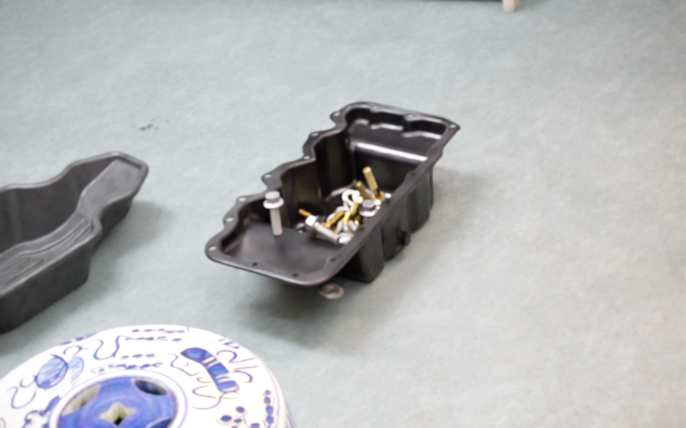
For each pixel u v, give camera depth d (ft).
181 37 10.679
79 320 8.378
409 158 8.870
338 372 7.867
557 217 8.714
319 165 8.903
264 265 8.009
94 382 5.243
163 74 10.314
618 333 7.912
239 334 8.168
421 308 8.201
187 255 8.743
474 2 10.697
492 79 9.904
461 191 8.988
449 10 10.642
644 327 7.931
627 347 7.825
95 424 5.077
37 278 8.320
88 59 10.554
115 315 8.384
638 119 9.403
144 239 8.897
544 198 8.864
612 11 10.432
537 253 8.478
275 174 8.643
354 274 8.367
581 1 10.574
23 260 8.809
